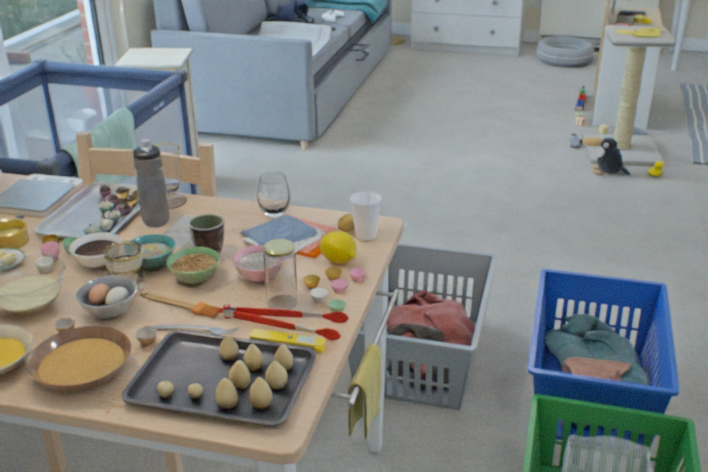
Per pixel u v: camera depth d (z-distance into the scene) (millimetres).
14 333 1681
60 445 2390
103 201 2198
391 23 5995
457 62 5874
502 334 2995
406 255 3036
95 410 1518
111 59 4405
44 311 1803
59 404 1534
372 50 5503
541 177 4168
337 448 2493
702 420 2588
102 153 2365
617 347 2751
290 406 1490
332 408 2651
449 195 4000
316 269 1945
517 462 2435
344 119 4912
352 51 5095
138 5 4467
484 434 2540
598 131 4692
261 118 4462
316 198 3986
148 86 3396
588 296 2851
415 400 2664
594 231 3667
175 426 1477
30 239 2088
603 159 4132
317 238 2055
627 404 2369
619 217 3781
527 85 5417
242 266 1885
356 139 4637
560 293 2873
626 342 2771
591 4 5907
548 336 2818
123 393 1527
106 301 1750
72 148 2640
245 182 4154
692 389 2719
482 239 3614
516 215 3809
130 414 1507
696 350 2902
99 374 1569
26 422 1631
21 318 1781
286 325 1716
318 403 1527
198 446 1458
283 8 5027
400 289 3093
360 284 1885
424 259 3024
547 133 4683
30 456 2481
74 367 1585
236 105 4465
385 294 1955
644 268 3387
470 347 2476
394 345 2553
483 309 2652
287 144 4583
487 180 4144
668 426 2278
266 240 2041
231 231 2114
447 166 4300
